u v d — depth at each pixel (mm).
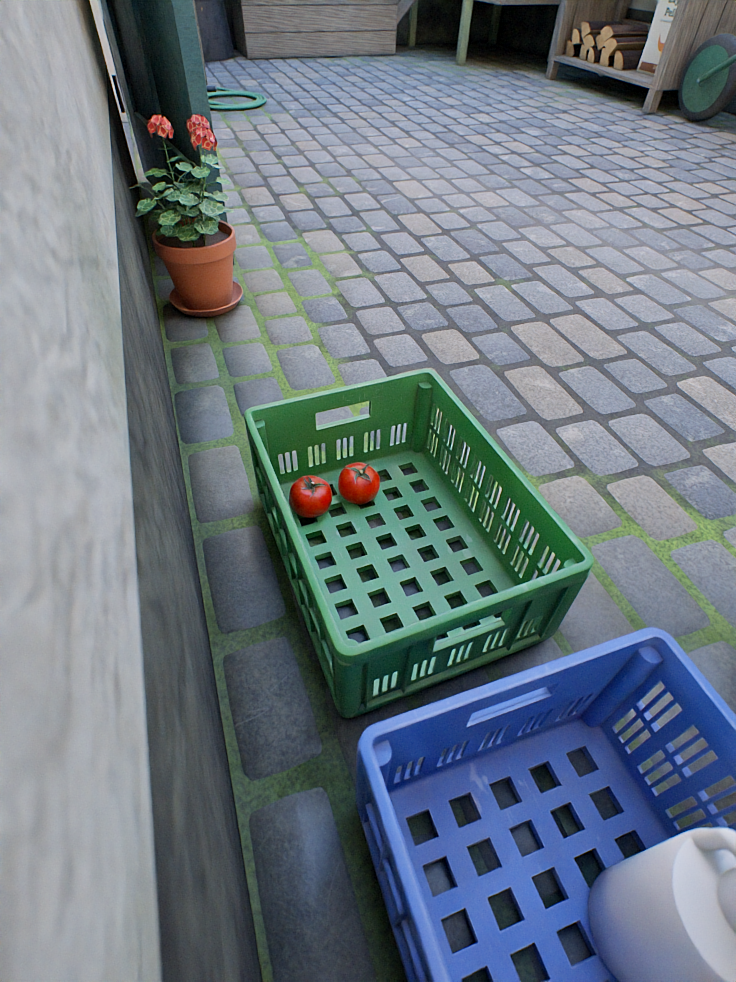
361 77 3361
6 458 183
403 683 598
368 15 3755
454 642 568
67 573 217
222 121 2512
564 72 3636
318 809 555
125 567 320
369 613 698
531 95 3071
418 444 895
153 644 346
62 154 446
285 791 568
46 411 240
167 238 1200
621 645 469
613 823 538
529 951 482
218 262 1166
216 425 976
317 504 777
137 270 944
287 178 1959
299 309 1291
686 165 2169
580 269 1479
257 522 825
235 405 1026
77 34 866
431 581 734
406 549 771
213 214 1069
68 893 154
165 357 1135
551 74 3393
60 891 150
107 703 228
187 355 1135
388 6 3757
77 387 307
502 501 706
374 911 500
